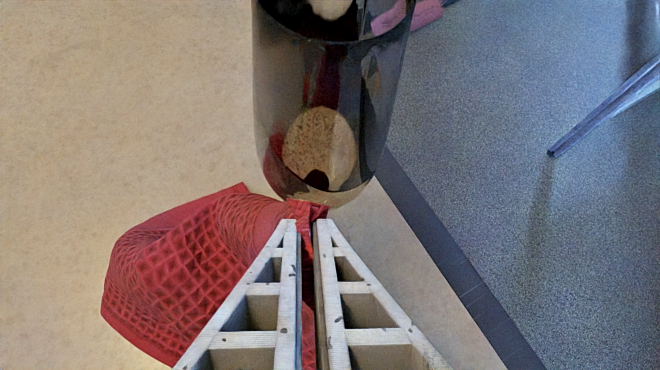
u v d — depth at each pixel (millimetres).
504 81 1430
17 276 335
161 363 315
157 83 425
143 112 409
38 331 319
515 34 1530
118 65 431
